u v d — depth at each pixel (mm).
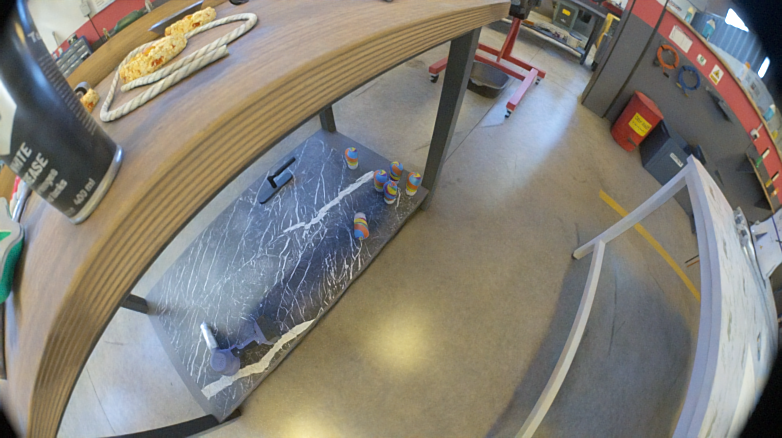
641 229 990
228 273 754
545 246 970
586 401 600
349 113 1413
